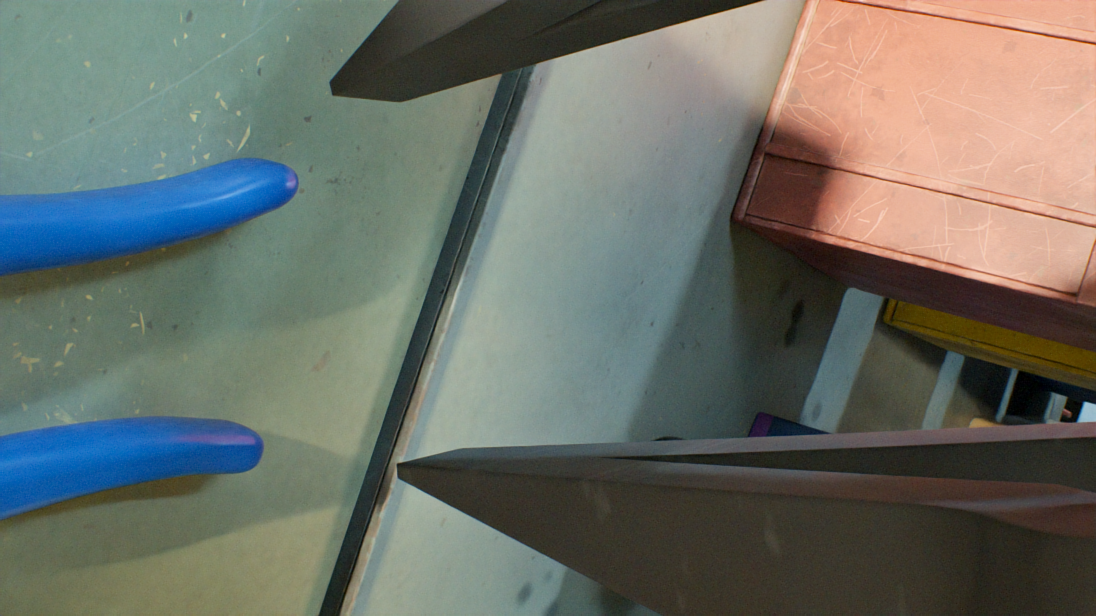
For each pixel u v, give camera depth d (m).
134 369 0.251
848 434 0.126
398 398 0.337
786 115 0.449
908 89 0.431
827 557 0.096
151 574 0.270
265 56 0.256
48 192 0.223
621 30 0.128
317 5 0.263
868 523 0.093
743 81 0.432
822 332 0.566
